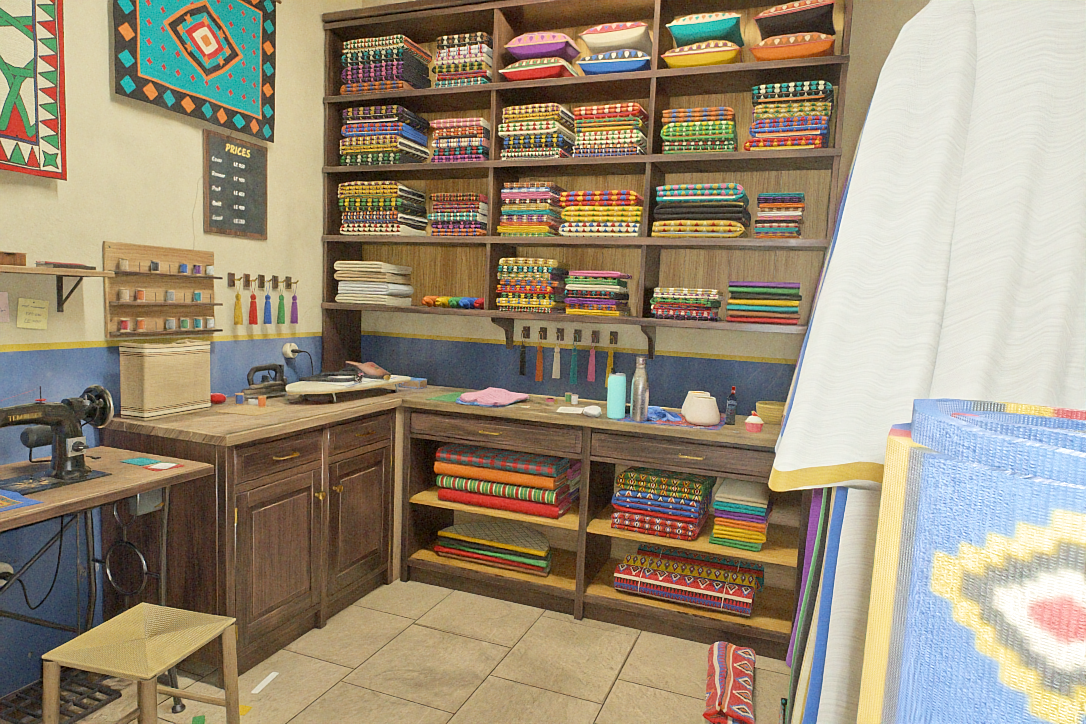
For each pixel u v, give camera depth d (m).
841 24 2.740
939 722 0.206
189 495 2.245
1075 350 0.641
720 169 2.891
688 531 2.700
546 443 2.845
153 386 2.336
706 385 3.059
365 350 3.704
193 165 2.662
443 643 2.624
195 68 2.579
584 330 3.246
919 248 0.674
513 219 3.056
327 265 3.397
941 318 0.679
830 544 0.870
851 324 0.708
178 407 2.442
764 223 2.688
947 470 0.204
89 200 2.291
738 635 2.653
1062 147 0.626
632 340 3.166
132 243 2.431
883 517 0.240
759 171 2.895
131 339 2.473
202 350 2.525
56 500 1.728
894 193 0.685
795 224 2.640
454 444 3.192
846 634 0.729
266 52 2.907
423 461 3.236
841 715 0.741
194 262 2.679
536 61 2.933
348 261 3.354
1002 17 0.637
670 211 2.779
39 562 2.228
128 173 2.414
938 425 0.219
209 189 2.721
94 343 2.345
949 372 0.676
